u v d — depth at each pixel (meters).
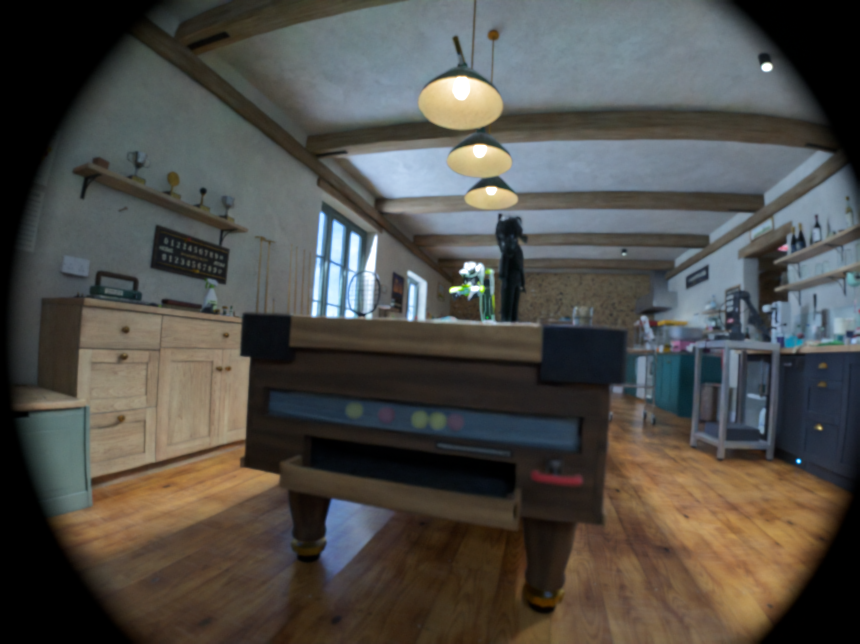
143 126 1.997
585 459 0.889
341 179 4.195
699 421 4.781
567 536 1.023
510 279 1.300
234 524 1.445
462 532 1.557
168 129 2.169
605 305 8.869
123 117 1.859
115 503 1.443
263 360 1.120
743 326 4.535
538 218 5.613
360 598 1.073
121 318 1.629
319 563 1.242
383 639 0.907
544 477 0.783
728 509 1.822
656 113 2.838
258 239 3.084
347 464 1.128
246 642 0.830
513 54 2.434
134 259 2.051
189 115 2.307
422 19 2.174
